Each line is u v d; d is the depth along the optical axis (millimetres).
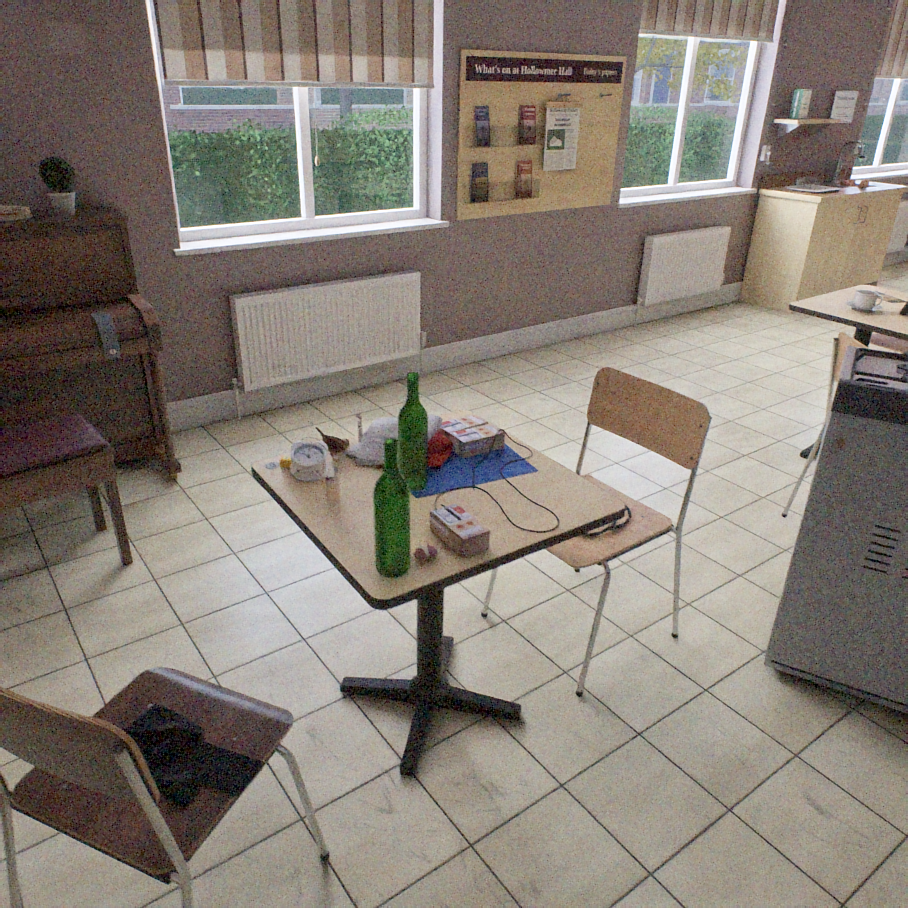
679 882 1742
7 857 1460
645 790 1965
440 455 1989
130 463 3529
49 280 2984
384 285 4180
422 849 1803
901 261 7876
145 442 3471
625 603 2663
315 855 1783
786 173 6079
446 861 1777
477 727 2143
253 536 2998
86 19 3004
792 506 3296
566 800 1933
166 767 1452
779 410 4256
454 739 2103
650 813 1904
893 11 6230
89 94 3105
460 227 4446
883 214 6280
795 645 2257
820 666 2244
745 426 4050
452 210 4368
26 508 3152
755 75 5684
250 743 1514
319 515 1745
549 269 4995
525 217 4708
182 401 3830
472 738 2107
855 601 2115
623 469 3576
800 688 2307
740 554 2953
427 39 3915
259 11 3393
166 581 2723
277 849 1795
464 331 4765
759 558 2931
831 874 1767
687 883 1740
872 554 2041
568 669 2360
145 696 1622
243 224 3838
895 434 1898
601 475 3517
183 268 3592
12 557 2837
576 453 3718
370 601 1484
